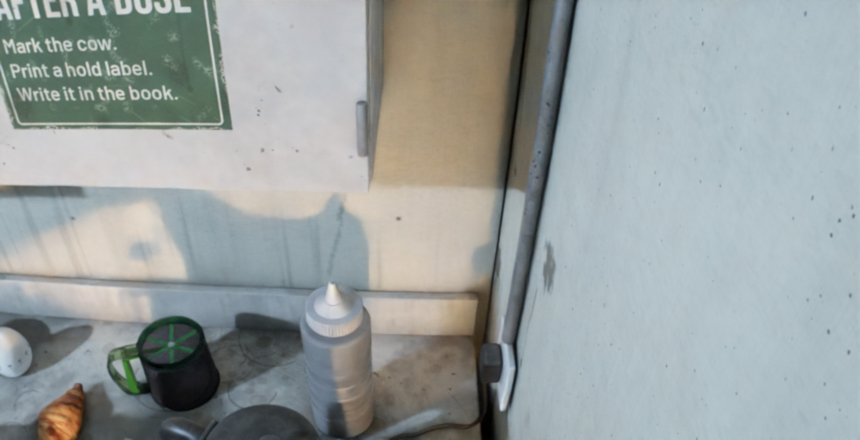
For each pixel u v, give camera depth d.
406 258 0.939
